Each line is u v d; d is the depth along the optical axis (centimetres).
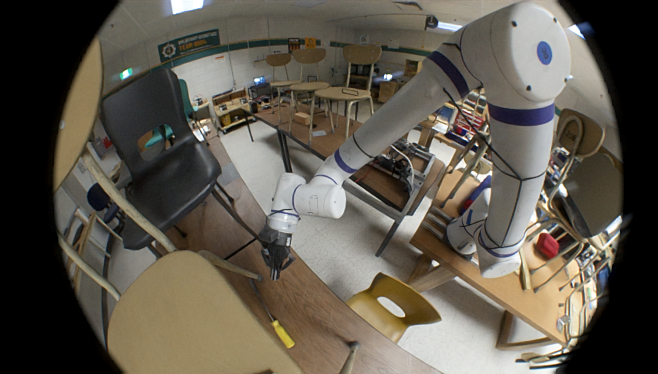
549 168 137.8
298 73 420.9
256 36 264.1
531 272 39.5
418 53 361.6
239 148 264.7
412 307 51.1
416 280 89.7
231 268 31.5
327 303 46.3
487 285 44.0
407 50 378.6
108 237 71.8
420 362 27.9
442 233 67.3
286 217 46.7
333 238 144.2
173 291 12.0
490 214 29.1
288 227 45.9
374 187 90.4
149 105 27.4
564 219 19.8
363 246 138.7
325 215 43.2
